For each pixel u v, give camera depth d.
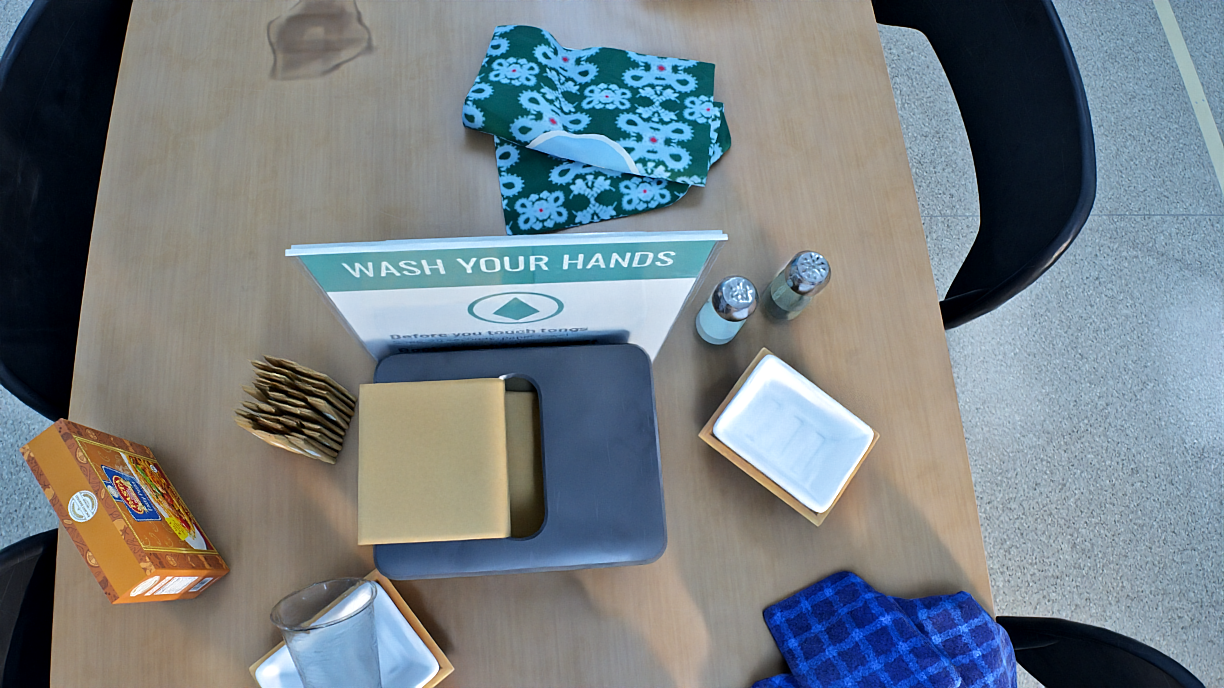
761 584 0.625
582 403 0.502
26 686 0.583
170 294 0.651
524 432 0.536
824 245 0.718
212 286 0.656
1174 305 1.579
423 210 0.694
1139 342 1.545
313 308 0.659
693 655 0.604
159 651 0.568
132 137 0.691
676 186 0.707
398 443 0.484
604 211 0.701
